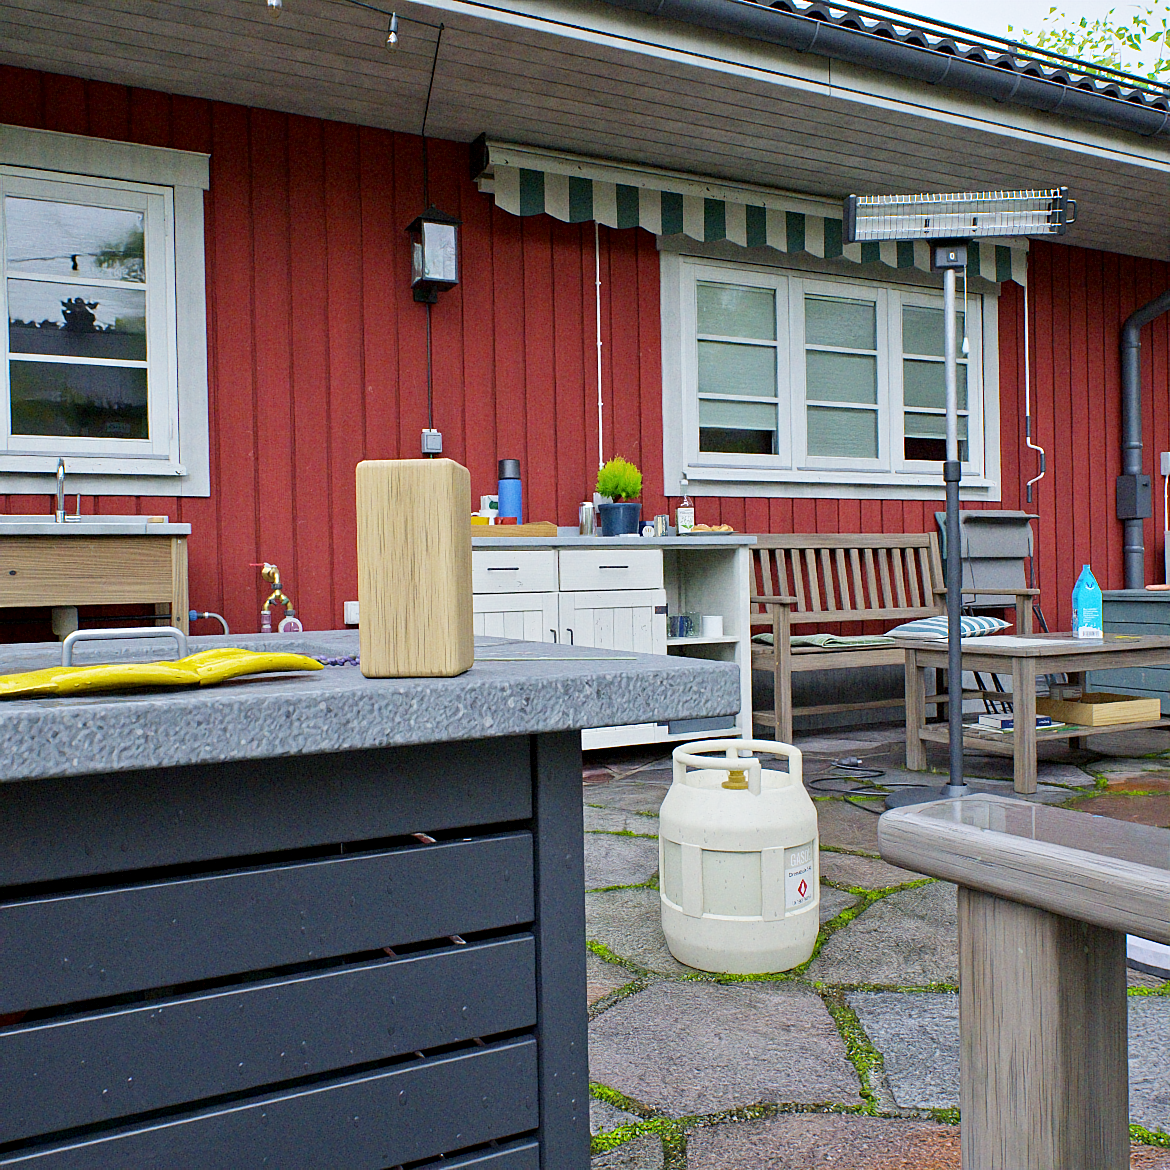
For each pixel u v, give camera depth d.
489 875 0.838
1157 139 4.698
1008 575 5.420
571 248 4.497
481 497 4.305
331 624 4.060
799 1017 1.791
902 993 1.888
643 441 4.649
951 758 3.277
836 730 4.956
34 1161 0.697
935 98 4.126
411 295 4.191
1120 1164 0.438
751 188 4.716
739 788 2.080
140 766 0.636
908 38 3.966
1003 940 0.437
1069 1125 0.421
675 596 4.677
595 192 4.357
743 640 4.281
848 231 3.205
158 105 3.785
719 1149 1.385
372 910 0.796
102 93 3.705
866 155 4.502
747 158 4.521
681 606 4.664
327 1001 0.782
